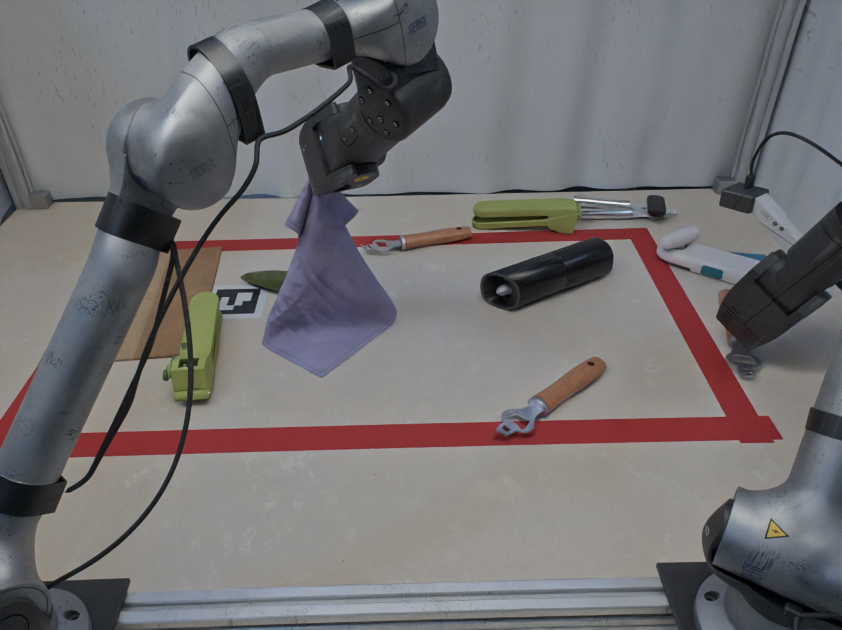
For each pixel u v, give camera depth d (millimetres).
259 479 772
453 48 1212
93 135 1293
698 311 1026
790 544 502
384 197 1353
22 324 1019
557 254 1049
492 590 624
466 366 928
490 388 891
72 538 712
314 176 803
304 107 1265
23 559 503
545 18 1188
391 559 686
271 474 778
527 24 1192
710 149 1329
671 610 613
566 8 1175
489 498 746
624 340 971
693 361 931
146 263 497
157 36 1196
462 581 665
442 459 793
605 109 1287
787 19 1158
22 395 891
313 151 785
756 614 539
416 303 1052
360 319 995
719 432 823
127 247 485
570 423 838
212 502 747
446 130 1297
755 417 843
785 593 512
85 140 1301
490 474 774
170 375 854
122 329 499
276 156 1312
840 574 487
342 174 750
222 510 738
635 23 1196
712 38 1214
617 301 1050
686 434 821
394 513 731
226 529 718
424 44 588
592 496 747
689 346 957
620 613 615
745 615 550
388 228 1249
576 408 859
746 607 546
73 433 504
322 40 528
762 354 942
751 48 1223
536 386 893
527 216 1250
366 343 970
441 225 1256
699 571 631
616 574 670
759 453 796
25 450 489
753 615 542
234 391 893
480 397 877
